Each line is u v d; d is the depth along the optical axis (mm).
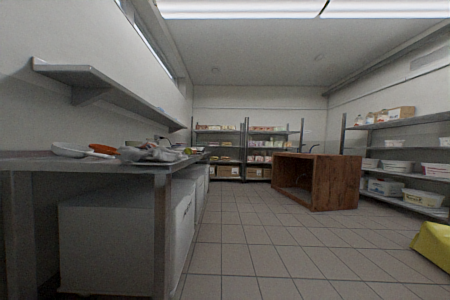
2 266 369
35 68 410
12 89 376
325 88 2544
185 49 1667
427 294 527
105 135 682
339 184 1242
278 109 2587
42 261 453
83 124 572
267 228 948
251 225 981
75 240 438
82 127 568
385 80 1662
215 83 2521
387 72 1644
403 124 1437
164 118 1051
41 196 445
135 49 888
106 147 566
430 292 535
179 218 479
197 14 1025
